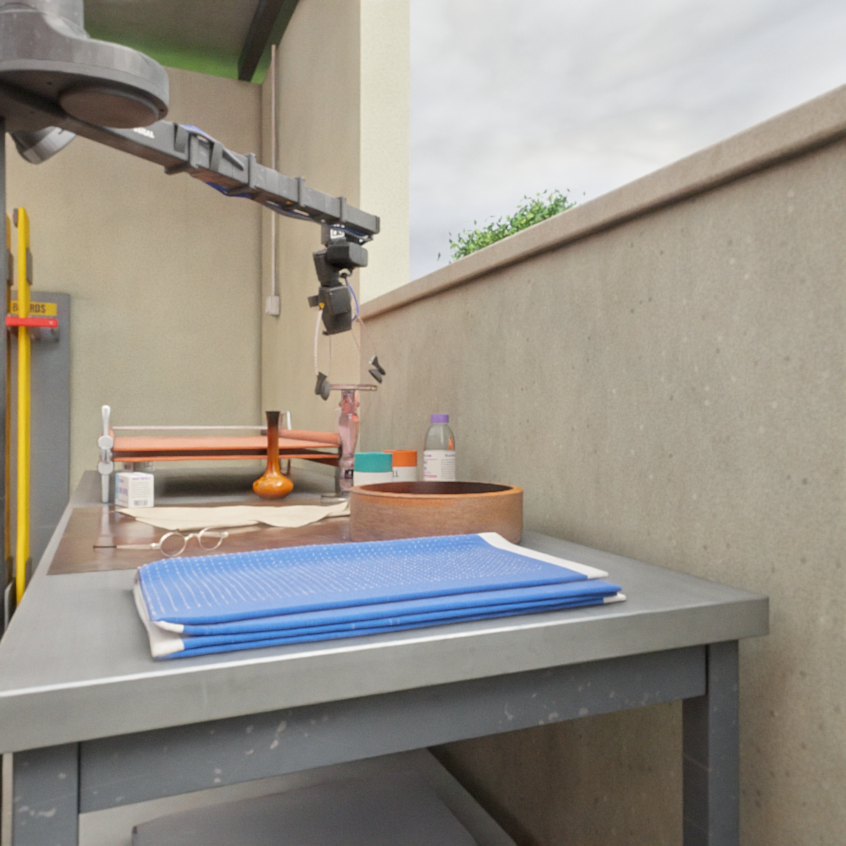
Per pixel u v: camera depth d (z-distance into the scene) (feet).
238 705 1.747
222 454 5.580
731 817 2.445
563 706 2.201
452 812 4.023
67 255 10.313
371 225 4.600
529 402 4.069
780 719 2.549
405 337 5.790
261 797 3.998
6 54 2.504
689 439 2.945
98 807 1.701
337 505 4.512
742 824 2.702
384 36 6.942
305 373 8.773
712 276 2.837
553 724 3.842
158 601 2.078
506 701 2.124
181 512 4.262
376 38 6.910
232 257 11.200
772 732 2.579
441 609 2.057
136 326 10.666
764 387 2.610
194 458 5.150
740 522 2.707
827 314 2.384
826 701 2.387
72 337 10.338
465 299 4.810
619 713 3.346
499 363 4.385
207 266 11.056
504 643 2.032
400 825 3.666
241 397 11.256
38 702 1.582
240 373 11.249
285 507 4.443
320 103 8.164
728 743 2.440
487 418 4.522
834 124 2.296
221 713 1.732
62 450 10.202
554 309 3.843
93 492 5.665
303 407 8.859
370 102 6.887
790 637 2.510
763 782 2.615
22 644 1.882
